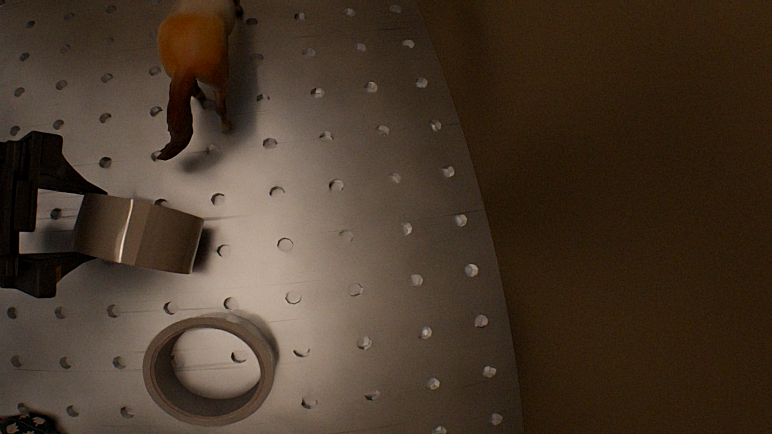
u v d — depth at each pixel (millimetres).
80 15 463
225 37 309
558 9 223
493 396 306
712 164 134
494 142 335
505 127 314
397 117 403
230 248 376
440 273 349
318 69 424
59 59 442
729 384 113
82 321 343
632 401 173
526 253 299
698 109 139
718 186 131
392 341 330
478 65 341
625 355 185
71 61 440
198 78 308
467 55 358
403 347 328
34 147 215
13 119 418
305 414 310
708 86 132
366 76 420
